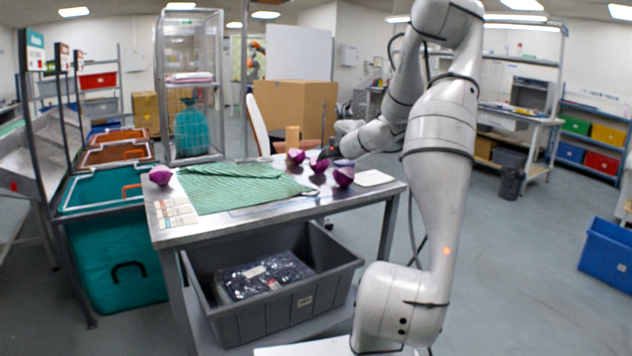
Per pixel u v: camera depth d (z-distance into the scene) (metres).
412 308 0.303
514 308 1.405
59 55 1.245
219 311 0.851
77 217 1.046
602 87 3.476
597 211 2.568
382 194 0.974
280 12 7.380
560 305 1.370
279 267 1.221
